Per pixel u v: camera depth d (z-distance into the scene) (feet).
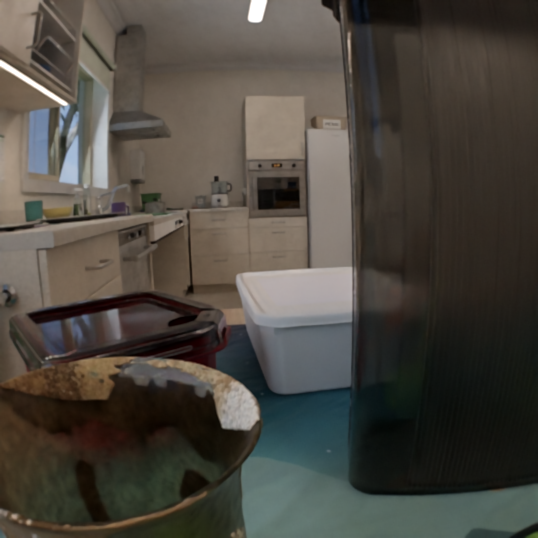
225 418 0.342
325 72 15.444
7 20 2.633
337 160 13.832
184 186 15.504
